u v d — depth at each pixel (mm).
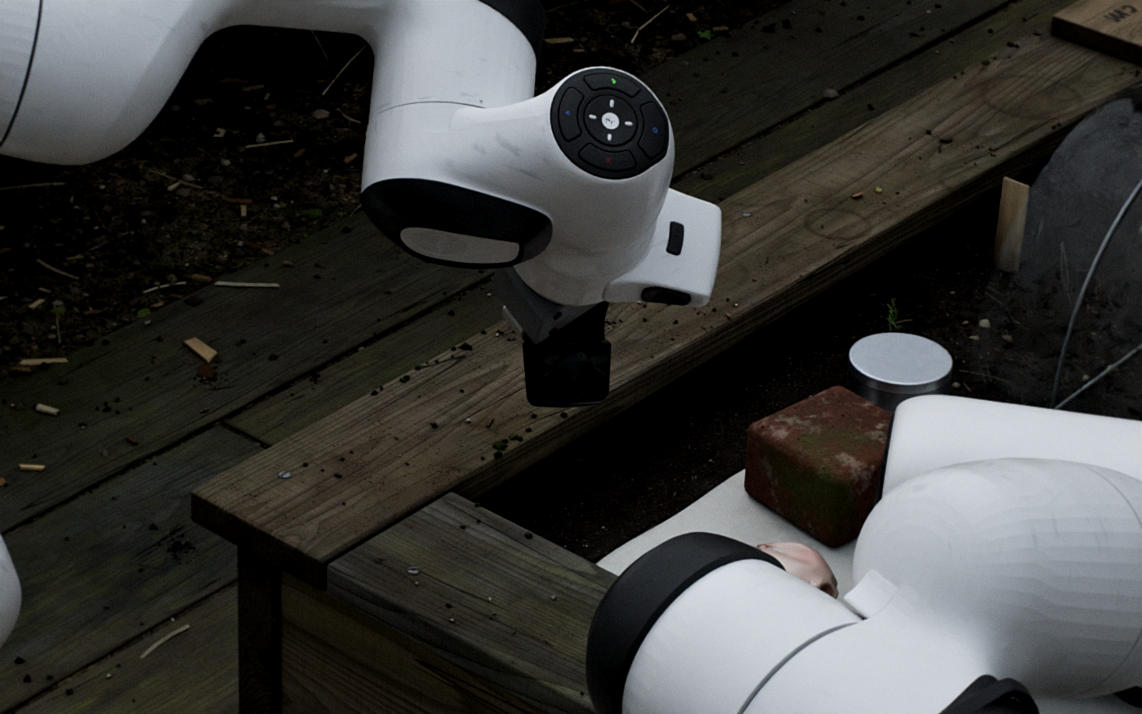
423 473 2252
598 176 1775
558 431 2325
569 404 2058
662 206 1855
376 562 2155
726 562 1368
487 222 1806
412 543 2177
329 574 2152
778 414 2351
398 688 2195
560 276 1893
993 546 1335
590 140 1776
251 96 4179
